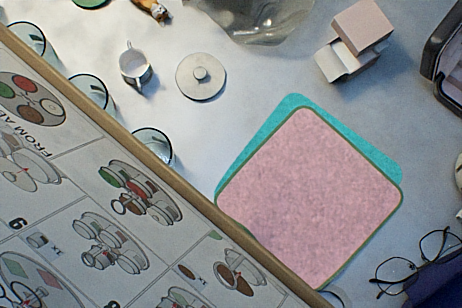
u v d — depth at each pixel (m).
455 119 0.983
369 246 0.950
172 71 0.995
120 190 0.573
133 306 0.473
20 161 0.524
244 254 0.608
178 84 0.982
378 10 0.933
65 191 0.528
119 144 0.629
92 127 0.625
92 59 0.998
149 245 0.537
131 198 0.573
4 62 0.623
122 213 0.549
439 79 0.970
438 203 0.961
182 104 0.986
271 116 0.981
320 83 0.992
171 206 0.599
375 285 0.941
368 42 0.925
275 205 0.954
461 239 0.933
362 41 0.925
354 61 0.967
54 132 0.582
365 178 0.963
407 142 0.977
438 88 0.963
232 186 0.961
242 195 0.957
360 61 0.968
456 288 0.935
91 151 0.593
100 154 0.597
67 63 0.997
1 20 1.008
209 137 0.977
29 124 0.570
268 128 0.978
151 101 0.987
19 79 0.615
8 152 0.524
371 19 0.930
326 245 0.946
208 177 0.967
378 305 0.936
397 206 0.958
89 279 0.468
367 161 0.968
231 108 0.985
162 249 0.543
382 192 0.960
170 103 0.986
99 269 0.482
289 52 1.001
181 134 0.978
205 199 0.617
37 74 0.641
